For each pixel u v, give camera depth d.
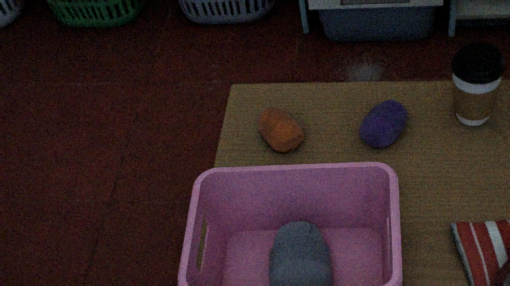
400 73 2.135
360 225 0.901
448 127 0.992
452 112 1.007
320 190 0.860
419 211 0.913
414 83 1.050
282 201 0.878
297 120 1.033
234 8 2.300
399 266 0.743
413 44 2.203
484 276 0.843
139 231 1.896
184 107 2.155
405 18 2.134
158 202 1.949
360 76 2.147
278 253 0.835
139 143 2.088
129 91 2.226
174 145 2.067
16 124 2.197
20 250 1.905
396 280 0.733
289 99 1.060
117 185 2.002
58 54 2.374
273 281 0.829
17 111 2.231
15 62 2.375
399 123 0.974
